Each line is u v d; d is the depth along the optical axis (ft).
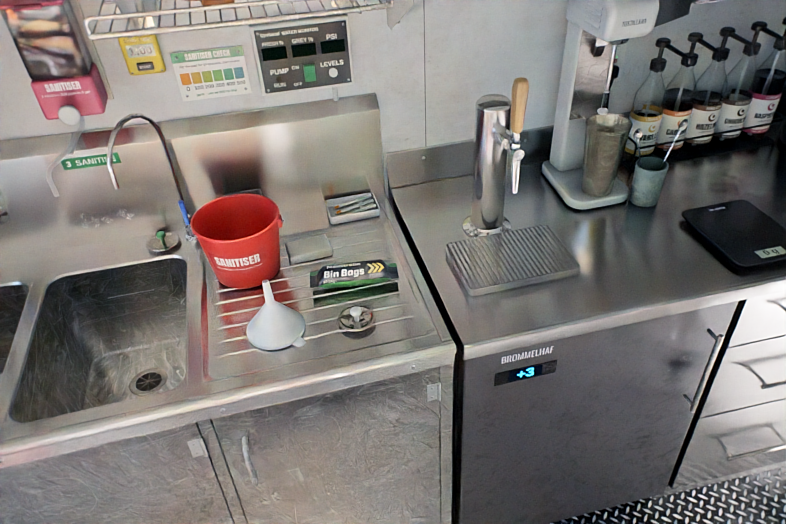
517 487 5.318
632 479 5.724
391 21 4.512
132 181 4.758
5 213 4.648
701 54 5.525
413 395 4.187
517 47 5.039
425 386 4.163
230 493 4.310
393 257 4.738
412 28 4.733
